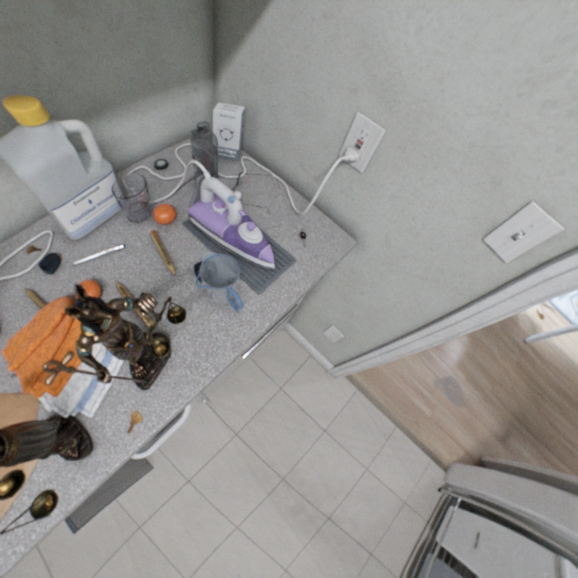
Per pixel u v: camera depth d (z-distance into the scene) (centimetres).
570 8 22.8
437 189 44.3
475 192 39.2
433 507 121.0
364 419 136.6
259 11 41.6
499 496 94.9
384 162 48.6
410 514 118.0
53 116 41.5
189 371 46.6
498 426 148.2
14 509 31.9
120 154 60.1
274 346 144.5
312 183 66.4
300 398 135.6
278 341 146.1
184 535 98.1
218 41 52.4
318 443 127.6
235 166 70.0
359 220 63.6
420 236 53.8
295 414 131.7
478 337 174.6
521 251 38.4
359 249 70.2
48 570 85.0
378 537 111.0
